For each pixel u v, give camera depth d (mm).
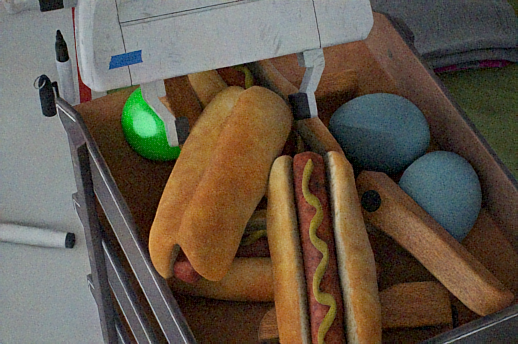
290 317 828
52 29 1422
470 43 1349
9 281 1209
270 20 886
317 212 837
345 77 1009
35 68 1384
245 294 882
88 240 1030
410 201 891
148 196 963
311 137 936
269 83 948
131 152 991
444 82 1366
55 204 1266
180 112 924
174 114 922
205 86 952
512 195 906
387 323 866
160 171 979
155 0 871
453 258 858
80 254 1228
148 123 947
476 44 1350
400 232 876
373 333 823
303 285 832
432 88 971
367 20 900
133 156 988
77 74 1378
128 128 956
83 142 931
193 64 878
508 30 1386
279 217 845
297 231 843
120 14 868
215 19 878
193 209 835
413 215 873
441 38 1370
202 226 827
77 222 1252
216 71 951
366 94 1028
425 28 1377
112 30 865
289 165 855
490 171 926
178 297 906
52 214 1259
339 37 897
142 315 973
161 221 840
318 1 891
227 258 836
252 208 858
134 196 963
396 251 930
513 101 1348
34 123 1334
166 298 844
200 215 831
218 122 881
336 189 843
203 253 826
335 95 1000
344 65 1048
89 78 866
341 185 843
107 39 865
